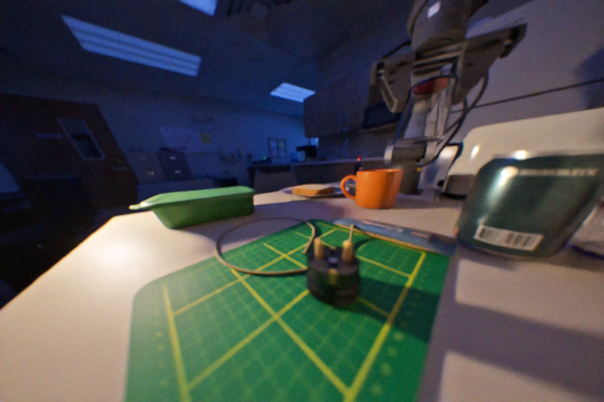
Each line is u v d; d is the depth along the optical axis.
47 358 0.084
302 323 0.093
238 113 3.670
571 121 0.227
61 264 0.175
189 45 1.809
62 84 2.238
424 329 0.086
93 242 0.230
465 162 0.323
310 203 0.390
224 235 0.225
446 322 0.091
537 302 0.100
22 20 1.422
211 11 1.437
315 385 0.067
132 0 1.309
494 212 0.136
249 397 0.064
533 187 0.116
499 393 0.063
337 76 2.087
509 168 0.124
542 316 0.091
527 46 0.699
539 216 0.119
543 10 0.649
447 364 0.072
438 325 0.090
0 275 1.063
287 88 2.939
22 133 1.850
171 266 0.160
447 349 0.078
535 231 0.123
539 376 0.067
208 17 1.488
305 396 0.064
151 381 0.071
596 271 0.123
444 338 0.083
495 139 0.282
